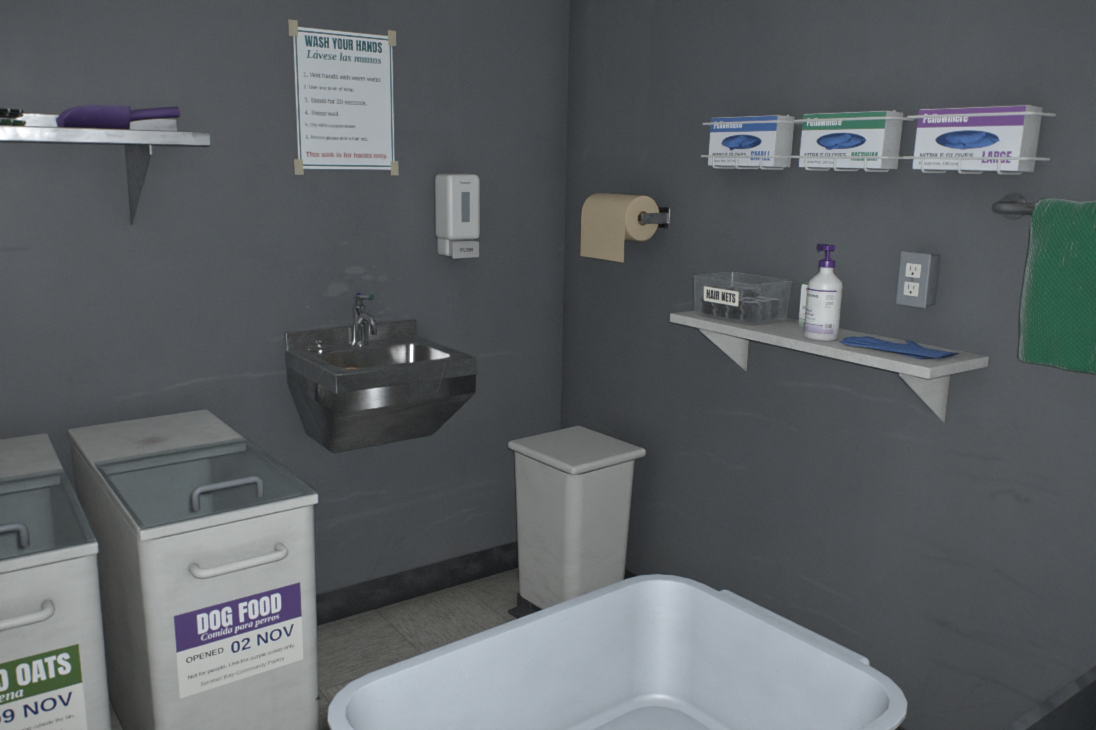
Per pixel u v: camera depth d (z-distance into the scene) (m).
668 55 2.467
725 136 2.232
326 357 2.436
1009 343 1.780
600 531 2.594
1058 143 1.663
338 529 2.668
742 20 2.241
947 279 1.872
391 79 2.501
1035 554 1.783
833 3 2.022
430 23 2.540
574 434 2.768
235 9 2.235
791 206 2.181
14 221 2.046
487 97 2.689
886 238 1.978
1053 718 0.493
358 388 2.226
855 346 1.890
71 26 2.040
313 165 2.419
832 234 2.093
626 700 0.800
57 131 1.803
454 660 0.689
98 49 2.079
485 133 2.707
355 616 2.742
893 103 1.928
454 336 2.776
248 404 2.440
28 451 1.984
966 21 1.779
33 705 1.519
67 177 2.091
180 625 1.650
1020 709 1.844
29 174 2.046
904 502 2.014
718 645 0.776
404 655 2.531
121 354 2.230
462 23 2.597
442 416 2.480
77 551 1.511
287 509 1.734
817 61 2.074
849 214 2.049
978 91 1.775
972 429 1.863
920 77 1.871
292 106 2.360
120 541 1.744
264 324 2.425
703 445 2.523
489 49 2.663
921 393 1.838
